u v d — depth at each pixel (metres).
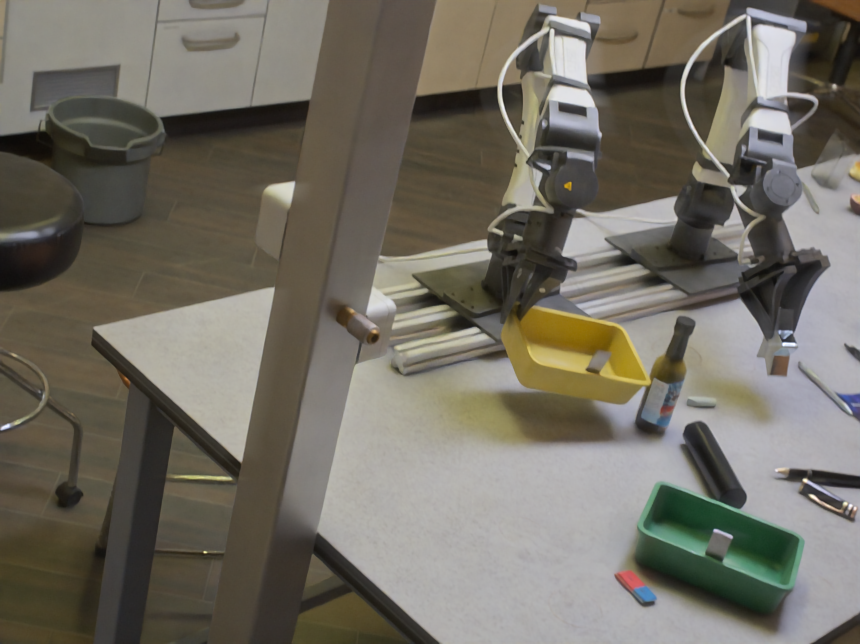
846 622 1.711
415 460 1.799
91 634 2.550
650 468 1.903
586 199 1.806
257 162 4.459
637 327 2.250
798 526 1.860
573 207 1.803
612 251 2.402
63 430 3.050
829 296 2.515
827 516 1.896
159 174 4.232
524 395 1.995
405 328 2.031
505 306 1.920
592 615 1.611
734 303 2.404
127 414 1.960
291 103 4.757
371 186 1.387
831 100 6.388
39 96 4.012
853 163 3.166
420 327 2.051
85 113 3.970
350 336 1.479
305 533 1.598
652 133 5.491
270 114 4.717
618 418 1.996
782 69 2.146
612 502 1.814
